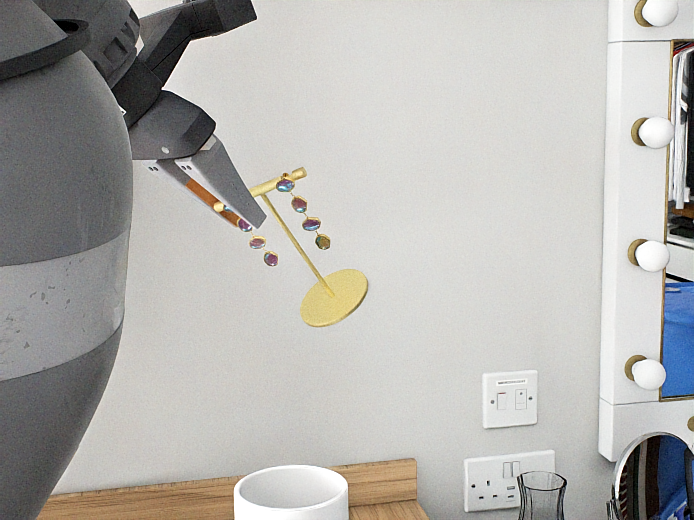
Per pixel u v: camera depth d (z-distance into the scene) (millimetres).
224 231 1307
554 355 1440
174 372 1324
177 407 1333
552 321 1430
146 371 1316
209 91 1273
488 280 1398
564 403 1456
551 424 1457
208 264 1310
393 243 1359
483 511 1457
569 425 1464
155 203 1282
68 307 270
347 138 1321
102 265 281
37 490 285
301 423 1374
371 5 1299
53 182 258
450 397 1415
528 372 1426
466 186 1368
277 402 1362
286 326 1346
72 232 264
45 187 256
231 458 1361
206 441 1349
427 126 1342
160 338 1312
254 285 1328
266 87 1287
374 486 1374
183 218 1293
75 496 1288
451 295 1390
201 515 1327
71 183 263
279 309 1340
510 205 1387
